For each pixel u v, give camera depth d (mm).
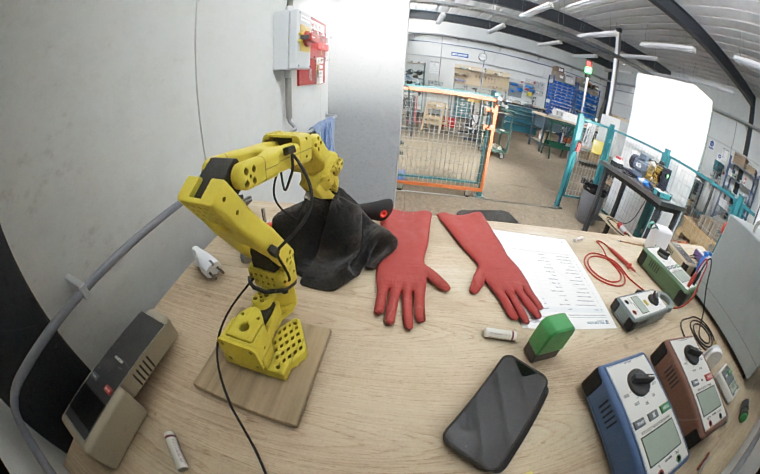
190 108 473
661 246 534
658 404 165
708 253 380
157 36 310
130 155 333
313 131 1137
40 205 154
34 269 141
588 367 295
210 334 325
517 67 7835
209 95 528
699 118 1164
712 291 311
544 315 392
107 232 297
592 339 338
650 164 1538
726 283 264
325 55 1309
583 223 2539
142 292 382
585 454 184
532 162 4531
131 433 156
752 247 184
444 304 418
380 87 1476
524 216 2591
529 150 5425
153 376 242
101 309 274
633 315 329
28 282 127
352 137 1644
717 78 2176
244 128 721
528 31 7014
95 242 270
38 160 141
